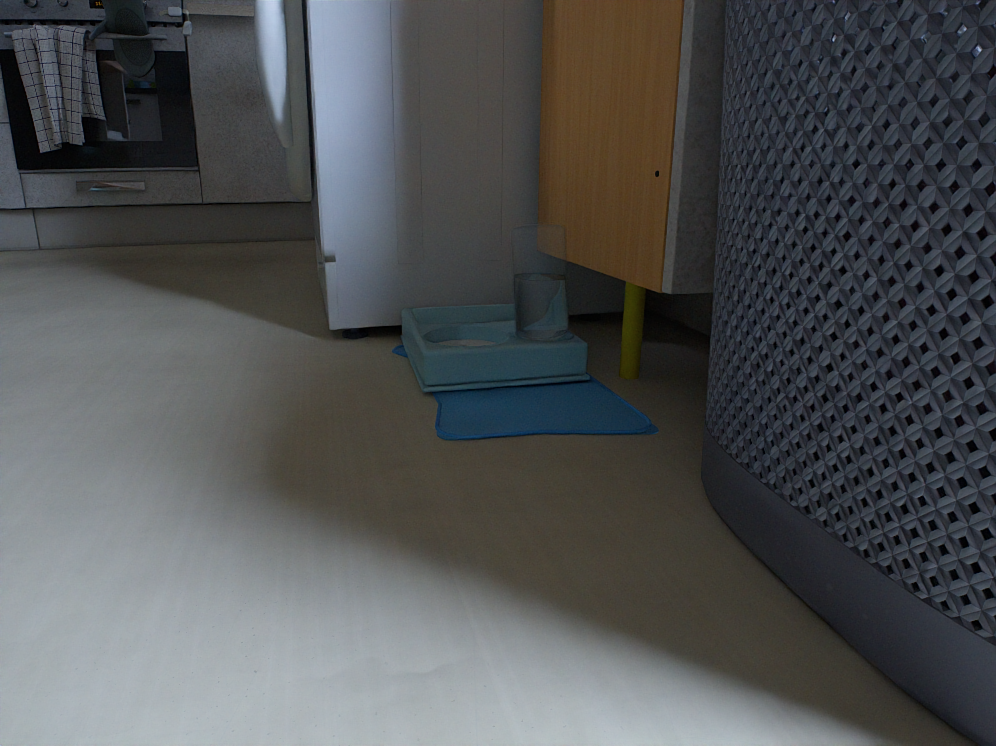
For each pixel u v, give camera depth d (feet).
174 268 5.637
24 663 1.063
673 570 1.381
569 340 2.585
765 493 1.339
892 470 0.996
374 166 3.004
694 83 1.858
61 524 1.507
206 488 1.707
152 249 7.062
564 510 1.628
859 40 0.958
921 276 0.905
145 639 1.139
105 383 2.540
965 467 0.872
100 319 3.658
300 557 1.409
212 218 7.634
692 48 1.823
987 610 0.866
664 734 0.963
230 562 1.382
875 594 1.052
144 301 4.179
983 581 0.866
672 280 2.043
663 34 1.945
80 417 2.180
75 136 6.466
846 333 1.065
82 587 1.277
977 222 0.810
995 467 0.831
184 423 2.147
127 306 4.020
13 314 3.782
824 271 1.102
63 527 1.494
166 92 6.868
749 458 1.395
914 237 0.908
